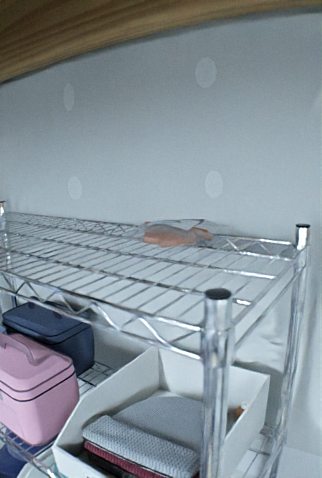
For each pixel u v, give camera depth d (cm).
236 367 70.4
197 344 82.9
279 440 64.4
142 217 84.5
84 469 52.7
